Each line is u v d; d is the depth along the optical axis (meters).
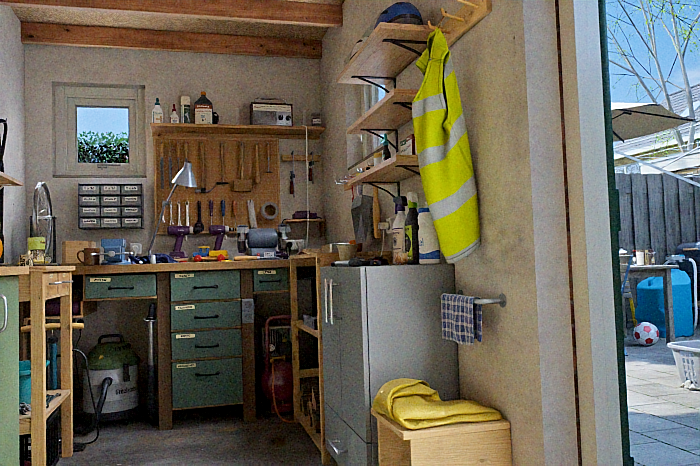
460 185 1.886
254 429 3.281
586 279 1.609
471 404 1.830
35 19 3.675
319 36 4.105
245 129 3.935
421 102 1.946
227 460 2.777
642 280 7.221
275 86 4.166
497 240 1.842
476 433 1.755
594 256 1.613
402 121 2.540
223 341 3.402
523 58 1.681
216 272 3.414
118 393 3.397
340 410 2.369
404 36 2.207
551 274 1.653
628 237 7.207
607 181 1.709
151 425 3.434
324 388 2.650
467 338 1.856
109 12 3.609
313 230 4.176
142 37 3.876
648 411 3.387
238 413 3.644
